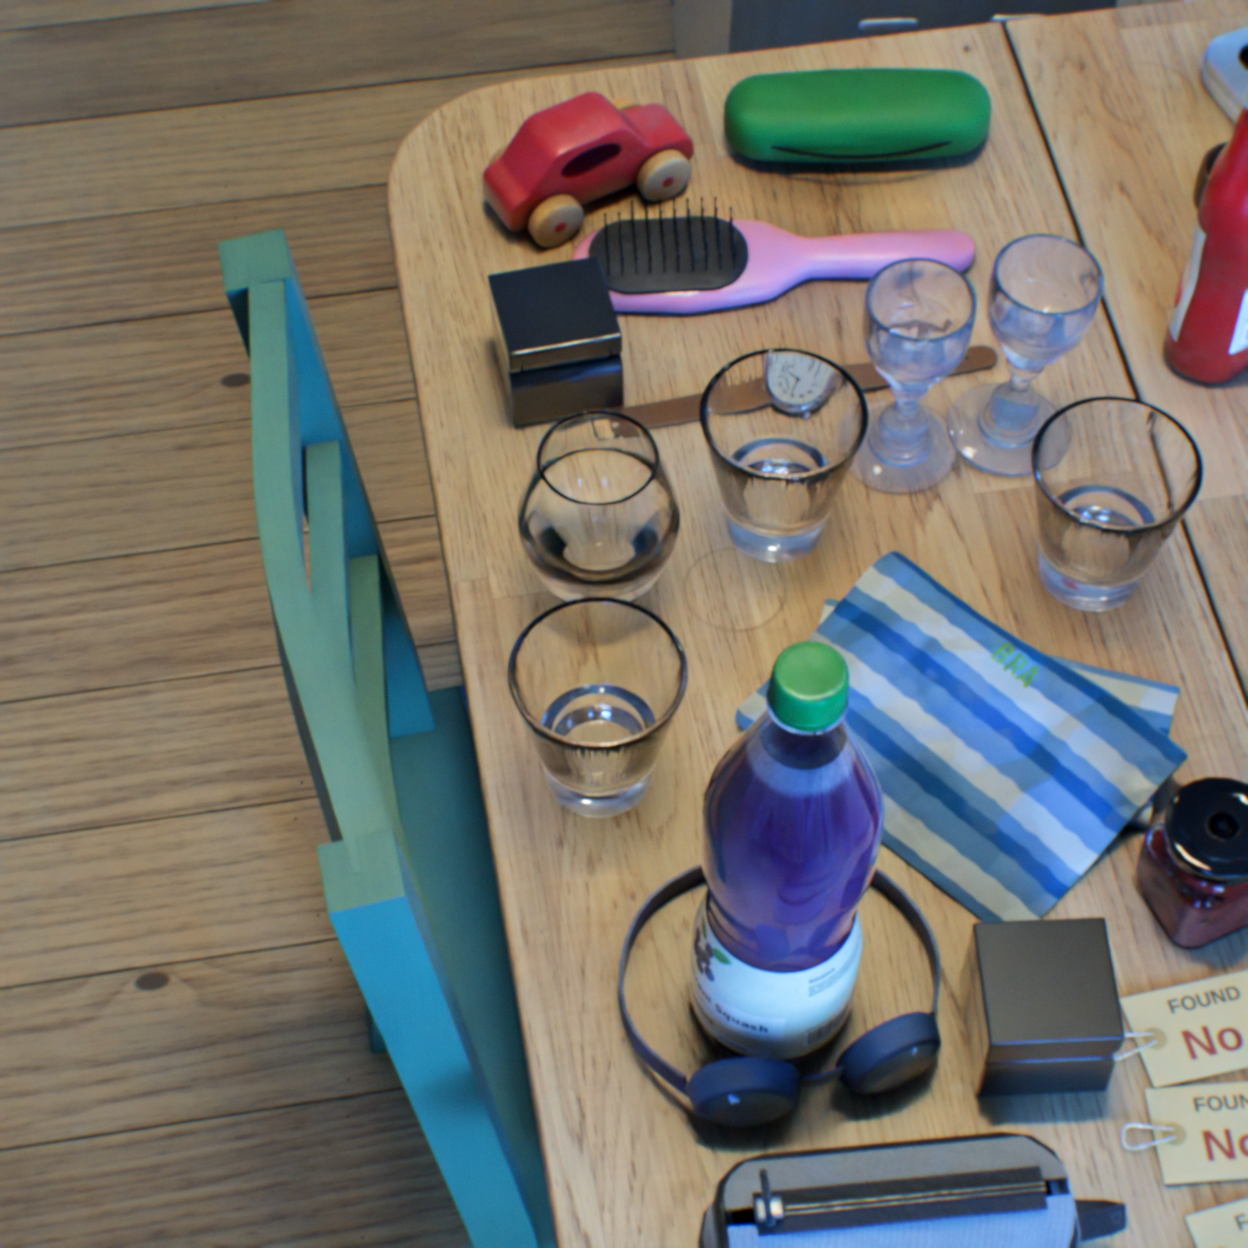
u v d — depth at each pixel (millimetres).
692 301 1507
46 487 2381
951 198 1569
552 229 1531
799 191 1572
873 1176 1151
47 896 2148
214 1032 2082
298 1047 2076
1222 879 1238
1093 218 1560
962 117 1555
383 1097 2052
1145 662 1385
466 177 1578
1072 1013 1207
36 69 2676
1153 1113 1241
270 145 2620
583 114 1521
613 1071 1255
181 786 2208
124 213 2568
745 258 1515
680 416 1473
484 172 1536
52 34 2704
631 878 1313
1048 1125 1240
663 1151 1232
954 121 1554
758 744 1076
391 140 2626
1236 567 1419
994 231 1554
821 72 1578
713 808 1112
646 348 1504
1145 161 1586
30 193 2580
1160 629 1397
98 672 2270
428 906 1632
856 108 1554
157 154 2611
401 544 2349
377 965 1180
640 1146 1234
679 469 1456
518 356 1423
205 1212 1998
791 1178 1153
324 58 2689
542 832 1327
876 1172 1154
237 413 2430
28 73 2672
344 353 2471
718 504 1442
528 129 1519
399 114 2646
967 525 1434
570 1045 1262
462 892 1638
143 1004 2095
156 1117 2041
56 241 2546
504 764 1350
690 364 1497
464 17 2724
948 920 1300
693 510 1440
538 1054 1260
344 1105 2048
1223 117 1608
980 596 1408
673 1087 1250
